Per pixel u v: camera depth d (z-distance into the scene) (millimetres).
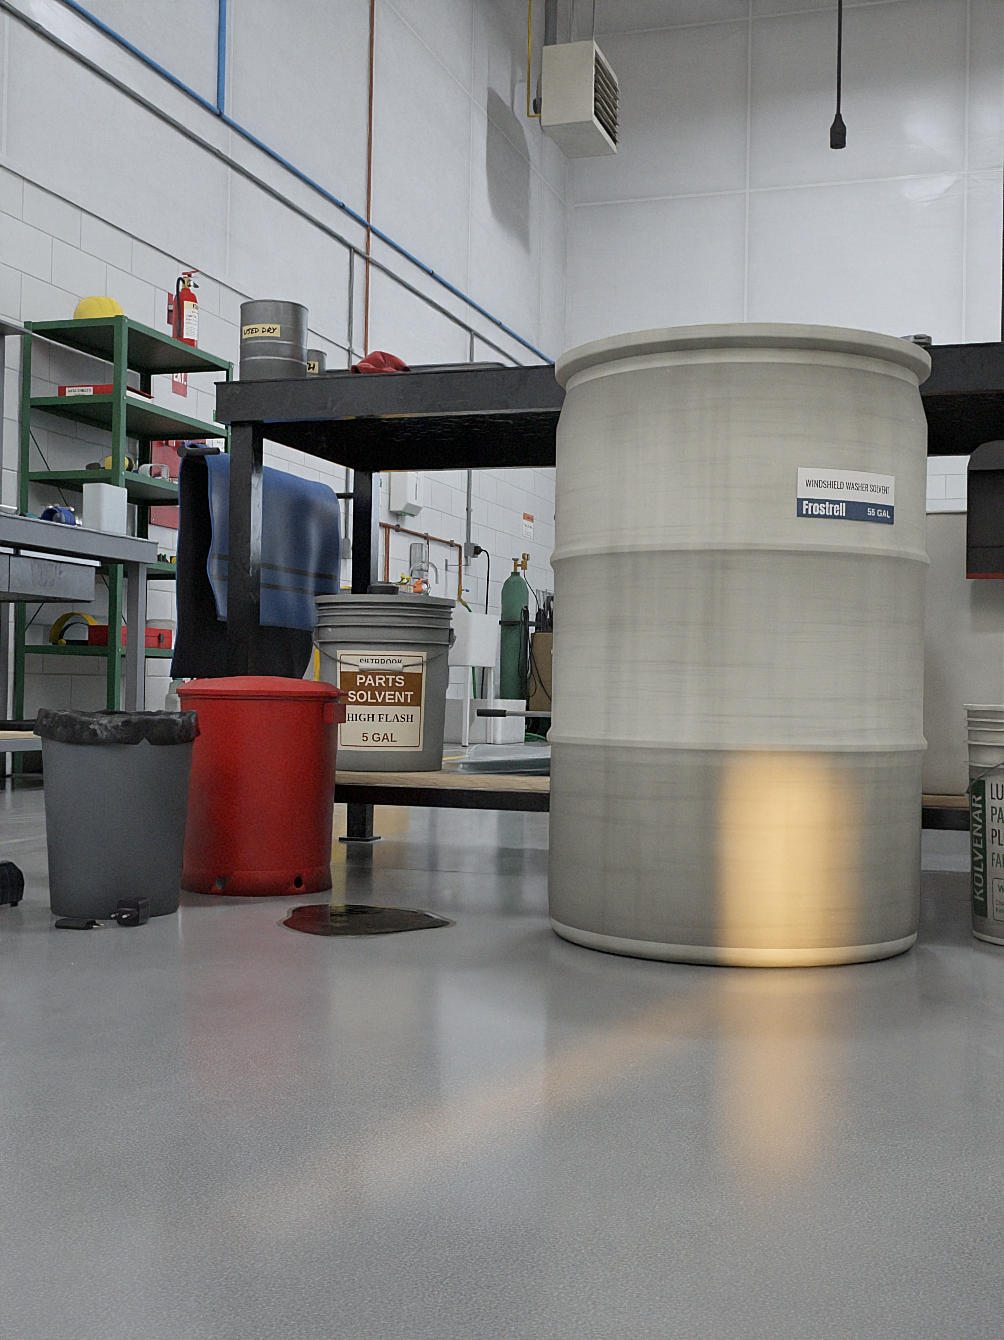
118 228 6793
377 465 3747
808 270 13055
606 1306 936
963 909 2708
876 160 12892
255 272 8041
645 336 2133
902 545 2168
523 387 2901
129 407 6272
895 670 2160
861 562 2115
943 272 12707
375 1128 1304
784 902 2076
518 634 11441
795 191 13100
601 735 2172
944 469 12681
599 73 11414
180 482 3192
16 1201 1105
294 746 2729
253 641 3138
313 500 3643
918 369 2238
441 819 4353
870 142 12909
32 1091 1401
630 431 2151
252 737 2703
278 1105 1369
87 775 2400
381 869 3142
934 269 12730
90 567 5451
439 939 2285
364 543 3721
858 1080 1495
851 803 2107
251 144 7978
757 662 2078
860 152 12934
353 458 3751
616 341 2167
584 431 2226
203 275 7519
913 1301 952
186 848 2775
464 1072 1499
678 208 13416
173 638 6636
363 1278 973
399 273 9953
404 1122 1323
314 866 2775
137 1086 1425
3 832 3759
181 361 6796
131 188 6889
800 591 2083
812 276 13044
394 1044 1610
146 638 6262
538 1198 1132
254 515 3134
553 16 11878
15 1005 1769
